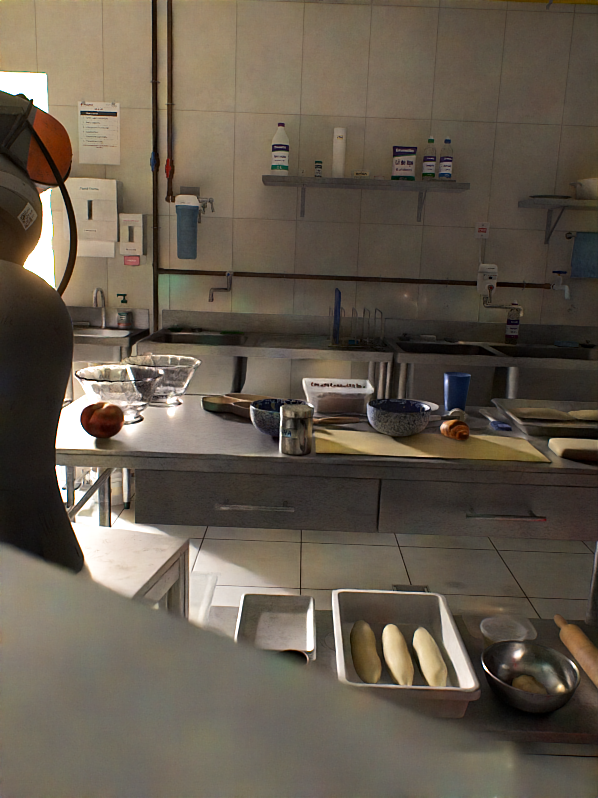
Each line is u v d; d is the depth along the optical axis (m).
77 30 3.425
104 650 0.135
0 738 0.110
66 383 0.972
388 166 3.547
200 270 3.637
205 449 1.513
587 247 3.548
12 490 0.925
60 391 0.957
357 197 3.580
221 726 0.115
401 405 1.748
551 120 3.494
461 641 1.848
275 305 3.699
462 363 3.148
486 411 1.958
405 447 1.580
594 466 1.501
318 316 3.690
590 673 1.833
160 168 3.558
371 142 3.523
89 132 3.520
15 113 1.114
